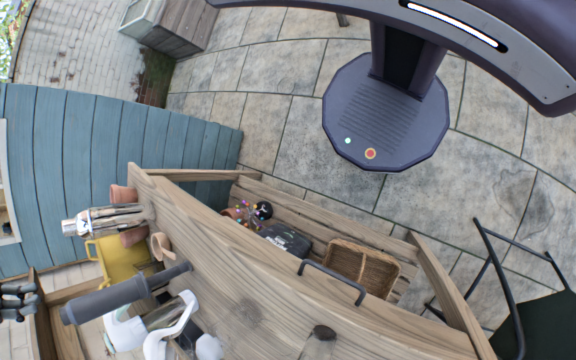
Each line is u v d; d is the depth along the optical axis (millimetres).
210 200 1275
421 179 812
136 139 685
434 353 142
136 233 426
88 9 713
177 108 1854
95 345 318
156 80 1779
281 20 1103
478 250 664
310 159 1111
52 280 392
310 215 868
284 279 245
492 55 57
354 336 189
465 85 626
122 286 218
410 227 856
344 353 196
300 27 1040
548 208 416
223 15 1407
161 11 975
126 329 217
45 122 313
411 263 673
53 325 241
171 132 836
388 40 398
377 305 265
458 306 270
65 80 885
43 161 343
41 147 324
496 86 529
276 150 1227
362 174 965
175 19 1134
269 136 1245
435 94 549
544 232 429
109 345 179
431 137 582
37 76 611
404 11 78
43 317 209
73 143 438
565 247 324
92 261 617
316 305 212
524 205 511
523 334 177
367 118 700
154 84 1783
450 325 258
